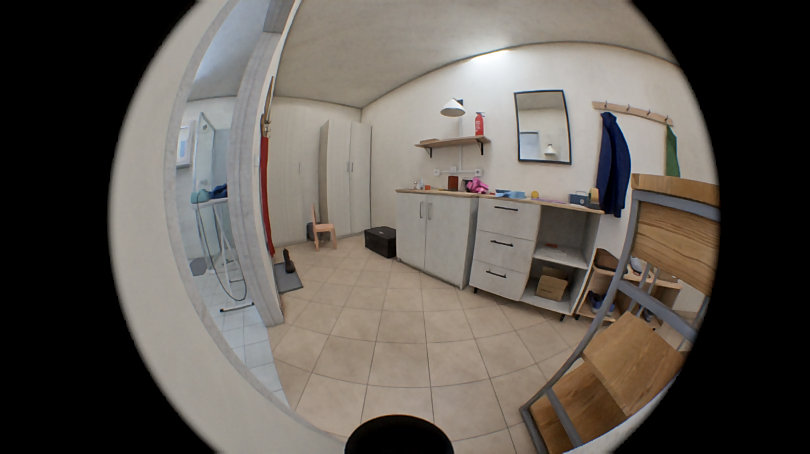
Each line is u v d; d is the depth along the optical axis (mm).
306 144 2425
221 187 787
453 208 1387
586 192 943
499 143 1435
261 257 756
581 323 740
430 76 1809
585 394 172
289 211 2219
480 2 561
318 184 2732
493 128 1443
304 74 1501
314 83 1792
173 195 51
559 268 1150
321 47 1087
